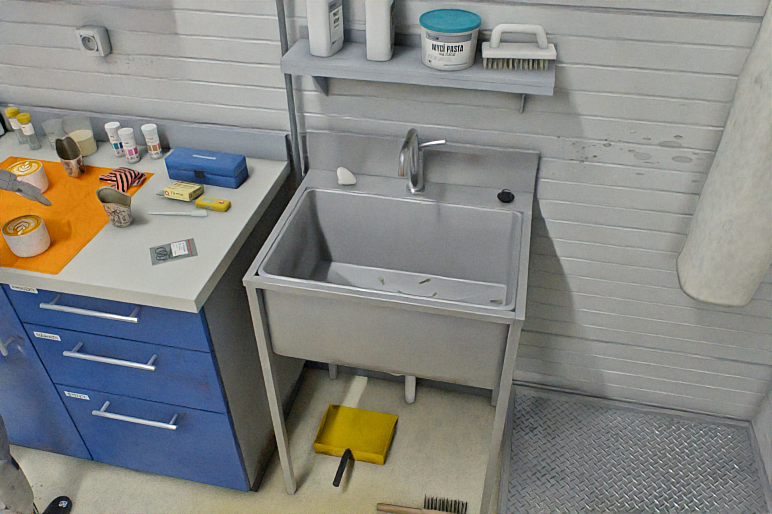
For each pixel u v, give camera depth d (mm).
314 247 1781
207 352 1457
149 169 1713
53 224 1510
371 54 1414
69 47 1701
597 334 1942
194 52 1630
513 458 1945
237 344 1597
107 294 1349
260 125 1726
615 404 2080
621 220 1674
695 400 2029
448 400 2215
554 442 1990
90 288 1348
